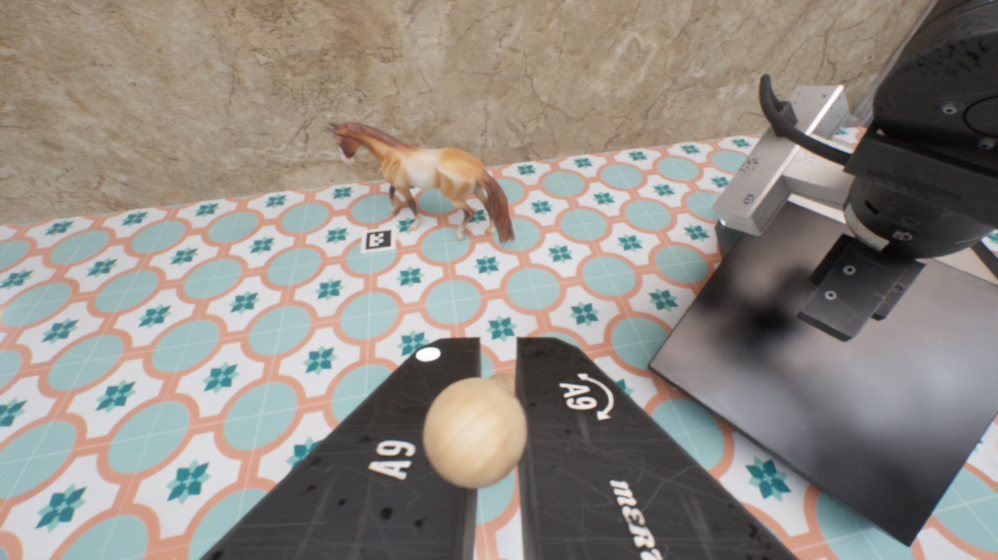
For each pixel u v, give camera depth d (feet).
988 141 0.346
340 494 0.181
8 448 1.156
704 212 1.843
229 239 1.747
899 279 0.637
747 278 1.154
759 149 0.765
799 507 1.038
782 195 0.747
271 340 1.395
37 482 1.094
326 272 1.610
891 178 0.412
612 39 1.742
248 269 1.625
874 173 0.423
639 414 0.234
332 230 1.781
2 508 1.052
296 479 0.189
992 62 0.292
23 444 1.163
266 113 1.684
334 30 1.509
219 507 1.050
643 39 1.769
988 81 0.305
